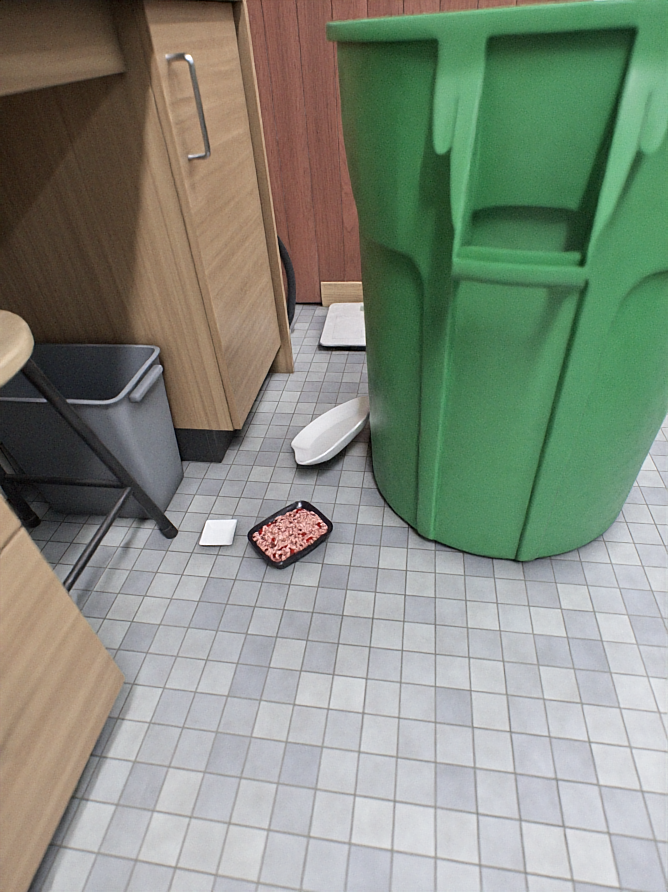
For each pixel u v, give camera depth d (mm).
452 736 724
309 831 649
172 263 908
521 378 682
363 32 538
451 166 501
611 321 600
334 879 611
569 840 626
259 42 1384
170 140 782
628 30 428
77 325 1022
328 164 1550
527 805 656
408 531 1016
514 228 567
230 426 1135
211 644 856
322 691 784
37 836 552
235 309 1068
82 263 934
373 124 600
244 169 1082
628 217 523
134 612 913
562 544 910
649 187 504
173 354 1033
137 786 700
